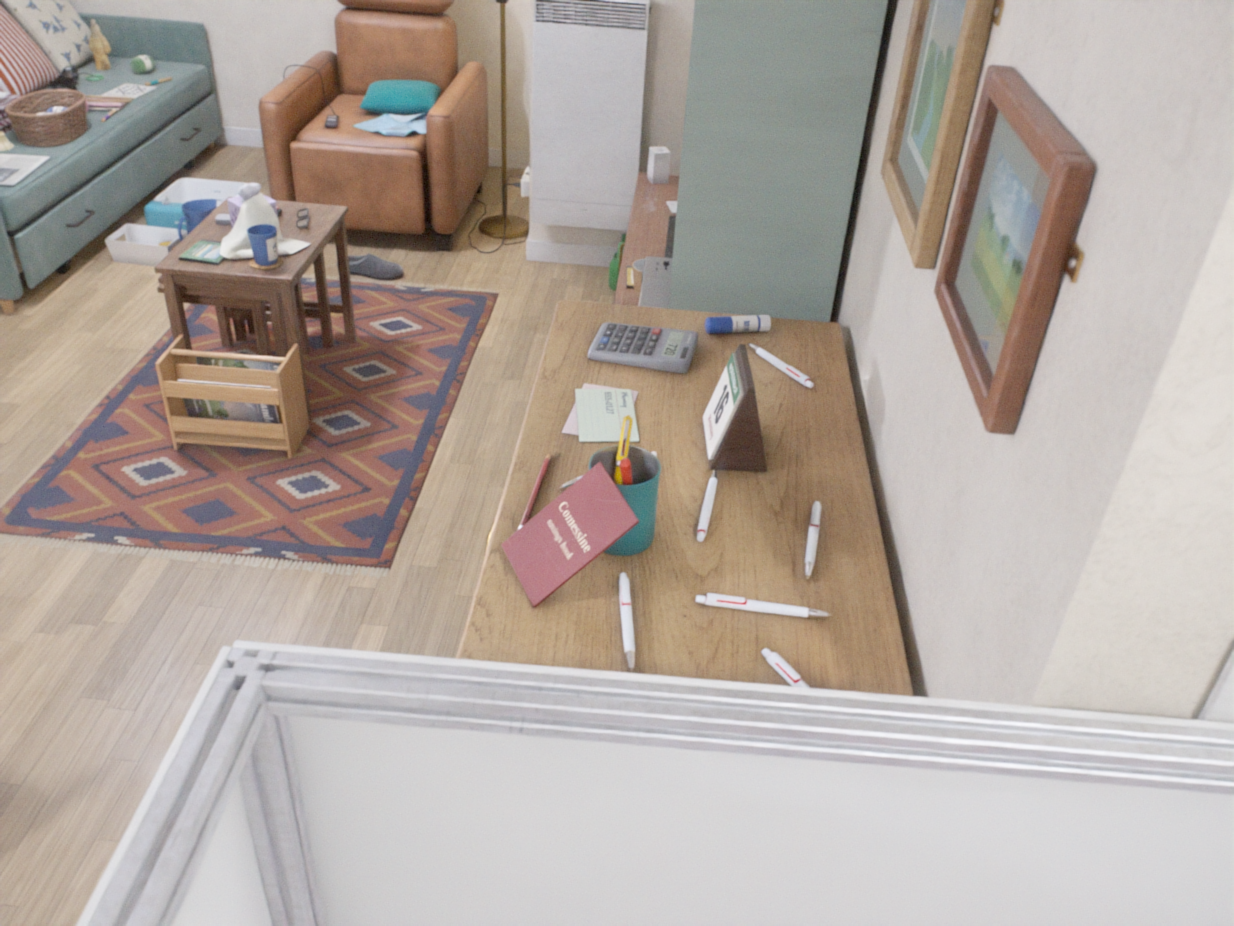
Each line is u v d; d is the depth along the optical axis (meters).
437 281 4.320
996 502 0.882
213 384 3.118
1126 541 0.678
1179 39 0.623
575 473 1.292
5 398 3.435
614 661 1.038
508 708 0.684
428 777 0.773
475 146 4.705
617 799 0.775
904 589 1.171
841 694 0.705
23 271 4.175
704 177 1.657
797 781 0.753
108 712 2.412
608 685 0.699
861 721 0.687
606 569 1.150
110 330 3.835
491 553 1.160
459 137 4.367
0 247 3.736
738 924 0.855
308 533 2.964
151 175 4.686
